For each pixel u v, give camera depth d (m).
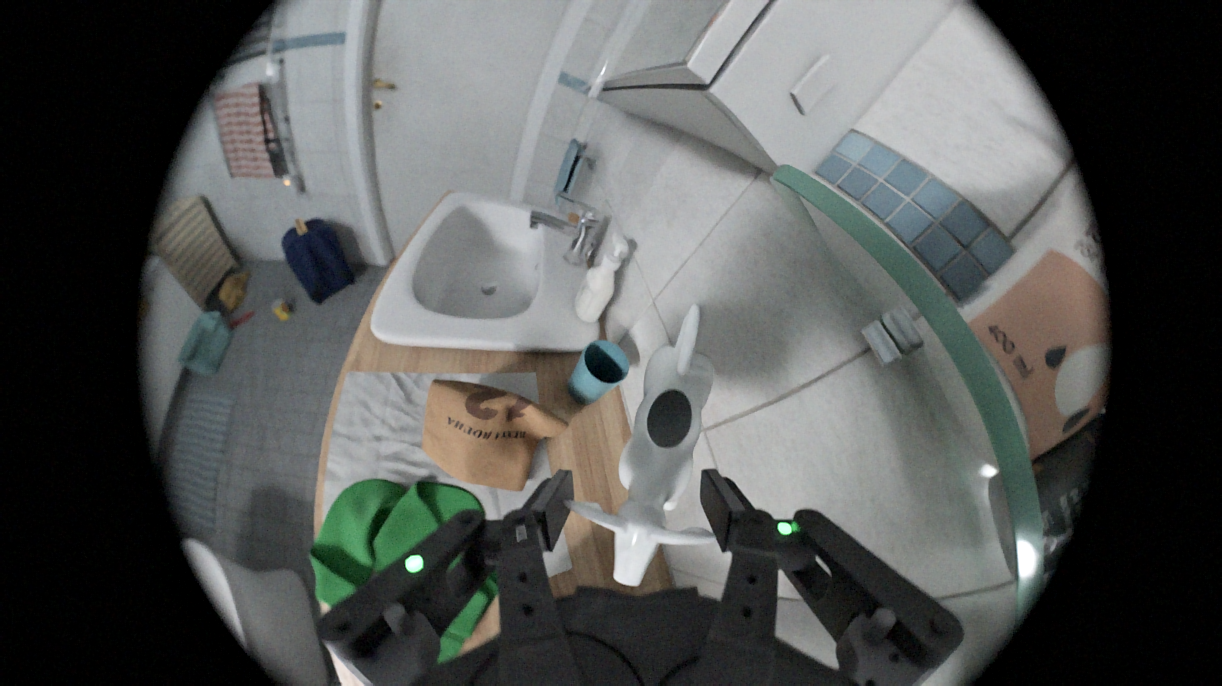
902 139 0.062
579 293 0.407
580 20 0.398
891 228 0.088
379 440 0.172
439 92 0.502
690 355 0.120
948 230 0.054
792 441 0.150
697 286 0.258
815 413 0.137
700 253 0.254
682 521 0.243
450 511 0.176
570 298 0.438
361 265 0.911
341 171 0.486
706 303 0.245
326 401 0.536
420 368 0.246
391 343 0.232
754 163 0.171
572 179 0.702
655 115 0.267
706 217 0.245
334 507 0.103
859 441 0.105
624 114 0.479
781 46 0.053
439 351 0.273
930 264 0.069
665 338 0.306
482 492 0.209
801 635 0.081
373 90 0.338
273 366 0.392
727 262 0.220
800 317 0.154
